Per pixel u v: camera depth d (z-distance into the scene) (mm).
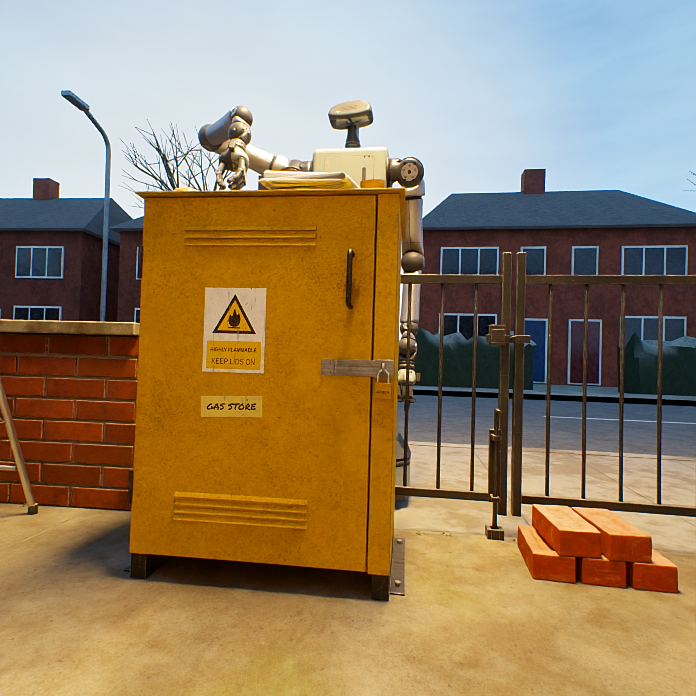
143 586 1087
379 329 1055
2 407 1458
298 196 1087
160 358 1119
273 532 1073
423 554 1307
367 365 1051
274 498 1073
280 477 1074
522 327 1486
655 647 918
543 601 1073
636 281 1450
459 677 806
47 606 997
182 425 1107
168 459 1109
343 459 1057
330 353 1067
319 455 1064
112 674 792
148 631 913
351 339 1062
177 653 848
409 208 1843
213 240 1110
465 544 1390
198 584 1101
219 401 1097
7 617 955
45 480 1639
